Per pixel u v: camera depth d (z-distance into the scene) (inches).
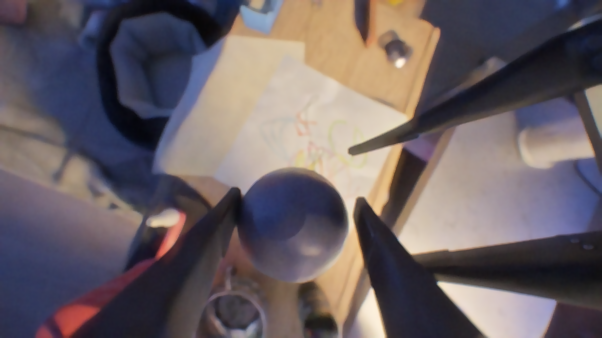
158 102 33.44
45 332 9.71
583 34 2.99
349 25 20.04
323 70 19.41
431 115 3.81
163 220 13.05
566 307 52.74
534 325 23.01
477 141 24.86
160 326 2.09
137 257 15.96
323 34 19.79
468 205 23.99
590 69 2.98
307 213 3.80
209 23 30.69
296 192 3.94
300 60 19.36
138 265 15.70
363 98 19.26
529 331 22.91
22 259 46.76
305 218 3.76
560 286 3.24
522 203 24.39
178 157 17.75
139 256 15.98
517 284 3.46
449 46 58.44
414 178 43.66
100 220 48.53
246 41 19.21
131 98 28.58
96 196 30.55
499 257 3.78
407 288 2.60
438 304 2.42
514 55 48.12
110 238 48.26
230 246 17.34
